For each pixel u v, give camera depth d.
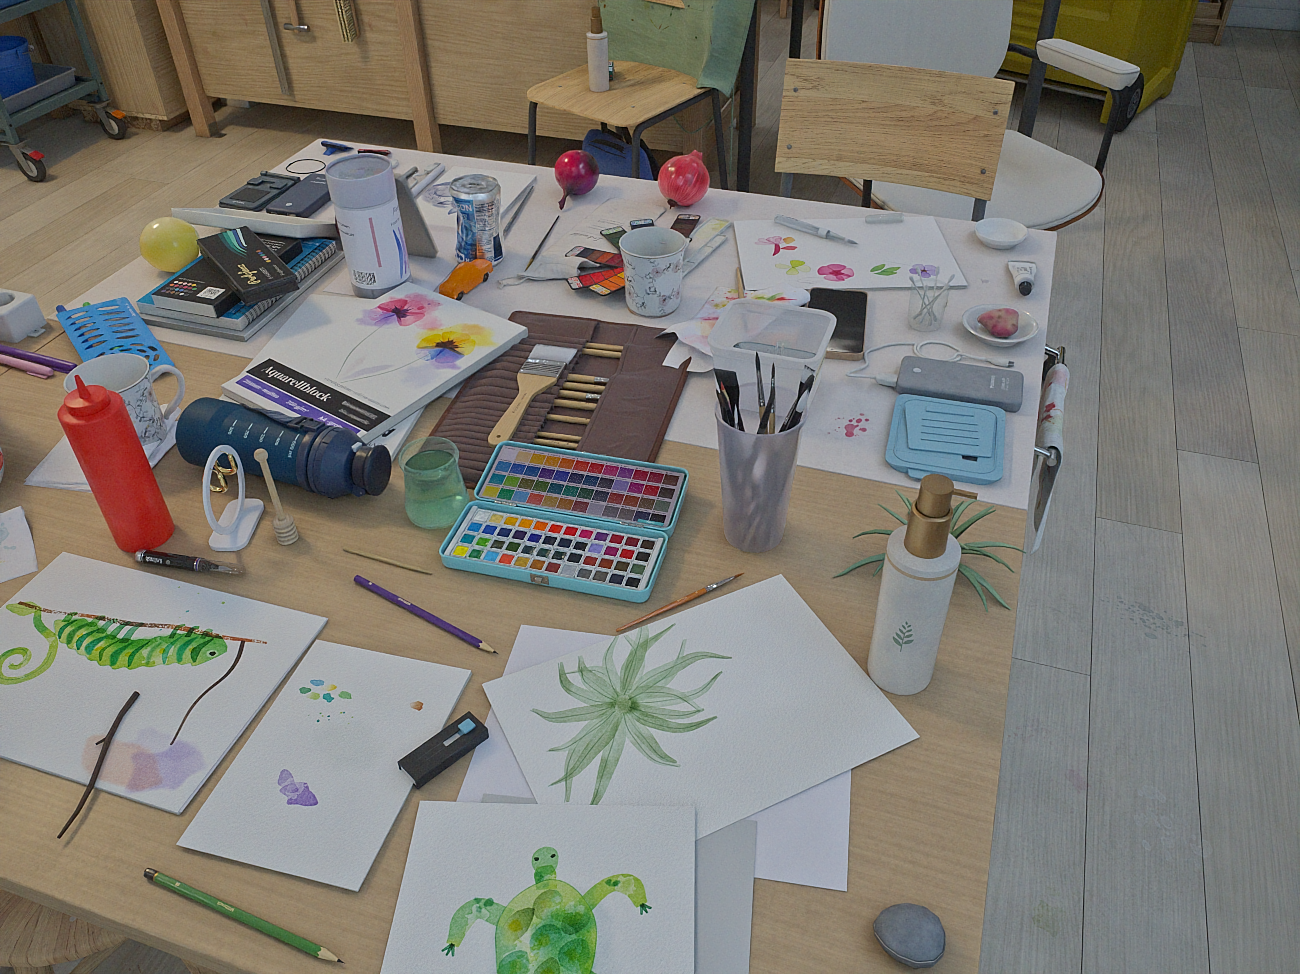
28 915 1.048
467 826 0.785
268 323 1.363
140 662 0.914
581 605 0.963
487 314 1.324
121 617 0.956
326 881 0.750
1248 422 2.392
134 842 0.782
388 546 1.029
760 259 1.465
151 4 3.642
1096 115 3.860
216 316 1.324
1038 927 1.483
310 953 0.711
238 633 0.938
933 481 0.767
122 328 1.338
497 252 1.462
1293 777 1.666
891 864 0.758
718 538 1.030
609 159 2.924
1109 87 2.232
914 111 1.875
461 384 1.246
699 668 0.900
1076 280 2.912
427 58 3.396
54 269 3.067
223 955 0.715
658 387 1.216
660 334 1.305
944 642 0.921
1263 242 3.067
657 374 1.244
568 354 1.259
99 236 3.230
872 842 0.772
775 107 3.979
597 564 0.986
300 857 0.766
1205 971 1.431
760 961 0.705
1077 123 3.803
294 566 1.009
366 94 3.554
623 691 0.882
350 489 1.064
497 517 1.044
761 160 3.593
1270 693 1.795
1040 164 2.360
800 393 0.935
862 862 0.760
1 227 3.291
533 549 1.008
